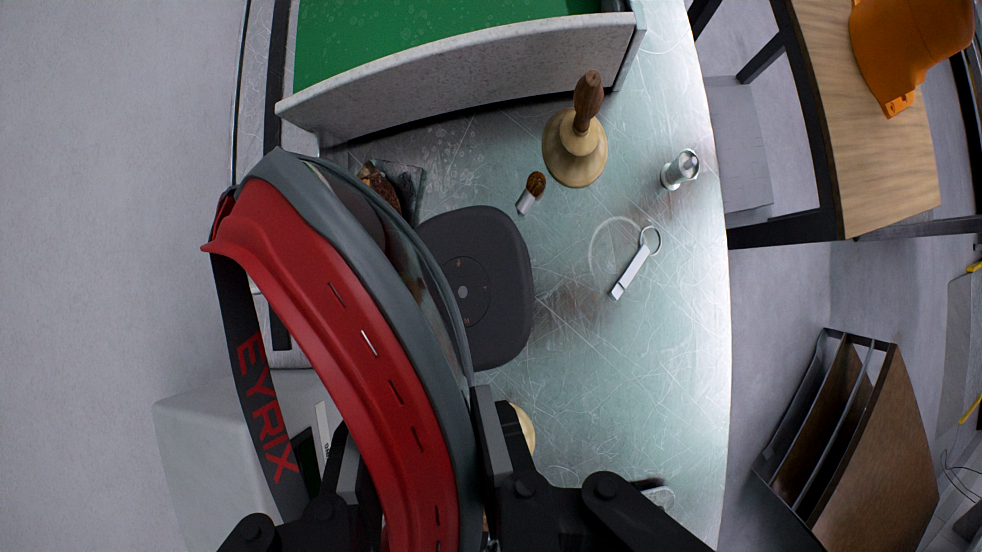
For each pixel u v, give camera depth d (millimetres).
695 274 377
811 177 1009
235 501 207
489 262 263
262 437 128
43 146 140
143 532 234
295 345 377
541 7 329
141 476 256
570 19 265
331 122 368
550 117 402
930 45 135
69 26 143
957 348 710
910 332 871
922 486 496
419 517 90
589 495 70
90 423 196
